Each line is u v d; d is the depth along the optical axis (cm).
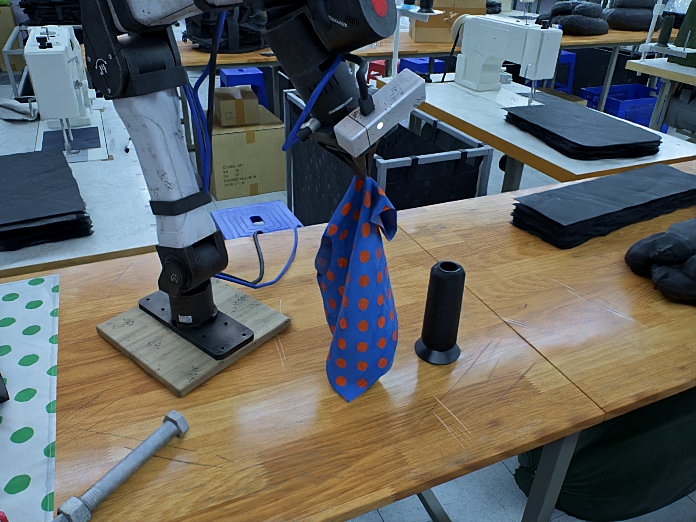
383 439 66.2
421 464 63.2
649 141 158.4
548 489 82.9
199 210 72.4
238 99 294.8
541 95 218.5
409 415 69.7
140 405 69.9
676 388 76.0
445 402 71.8
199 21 267.7
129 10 58.2
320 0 44.4
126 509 57.3
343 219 66.4
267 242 108.1
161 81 64.7
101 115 179.6
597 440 136.9
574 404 72.1
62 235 105.9
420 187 166.7
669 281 90.7
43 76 132.5
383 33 46.2
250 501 58.5
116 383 73.2
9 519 55.9
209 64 62.8
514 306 91.3
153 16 57.8
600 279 99.4
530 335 84.6
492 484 149.9
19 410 68.6
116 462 62.3
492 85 222.5
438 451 64.9
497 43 205.7
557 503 142.6
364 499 59.1
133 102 64.0
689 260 91.4
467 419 69.4
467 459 64.0
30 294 90.4
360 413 69.8
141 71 63.5
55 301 88.9
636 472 133.4
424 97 49.8
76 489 59.2
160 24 60.8
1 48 555.2
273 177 312.4
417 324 86.3
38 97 134.2
